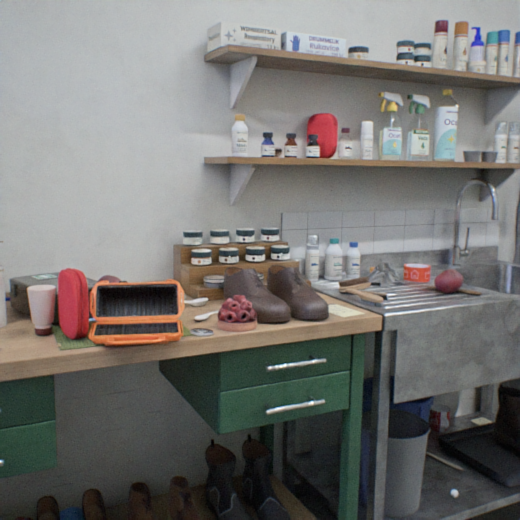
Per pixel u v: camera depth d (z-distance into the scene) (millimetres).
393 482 1797
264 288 1559
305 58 1812
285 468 2179
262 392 1476
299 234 2114
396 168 2275
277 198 2063
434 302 1760
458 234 2382
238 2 1900
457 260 2387
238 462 2145
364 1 2107
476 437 2372
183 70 1851
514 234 2616
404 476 1793
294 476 2193
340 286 1851
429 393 1700
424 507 1882
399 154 2118
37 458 1250
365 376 2353
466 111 2392
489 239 2541
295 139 2062
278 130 2028
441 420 2404
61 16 1673
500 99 2363
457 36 2168
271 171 2038
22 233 1709
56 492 1861
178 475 2044
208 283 1735
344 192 2184
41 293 1317
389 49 2183
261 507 1849
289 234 2096
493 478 2065
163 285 1427
